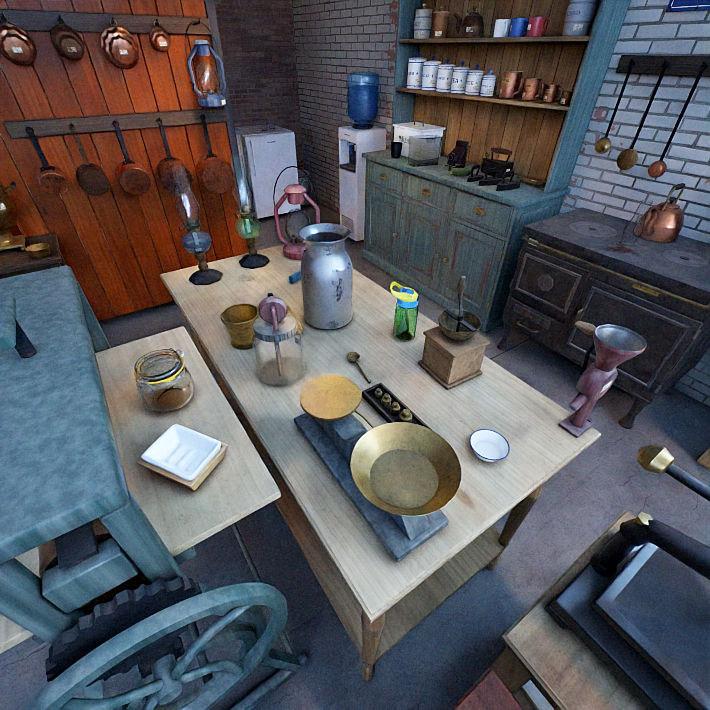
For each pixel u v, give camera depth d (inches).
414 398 40.14
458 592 54.31
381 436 28.37
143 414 32.27
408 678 46.85
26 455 18.43
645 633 24.61
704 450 73.91
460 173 96.58
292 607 52.73
